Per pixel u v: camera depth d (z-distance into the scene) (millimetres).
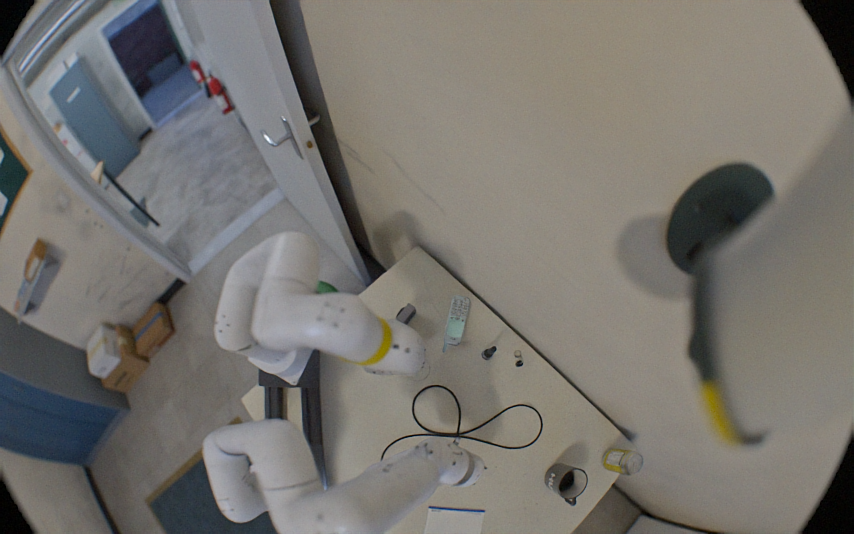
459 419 644
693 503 437
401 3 300
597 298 429
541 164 354
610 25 157
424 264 837
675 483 496
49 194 509
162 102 3292
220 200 1974
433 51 341
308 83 703
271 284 338
